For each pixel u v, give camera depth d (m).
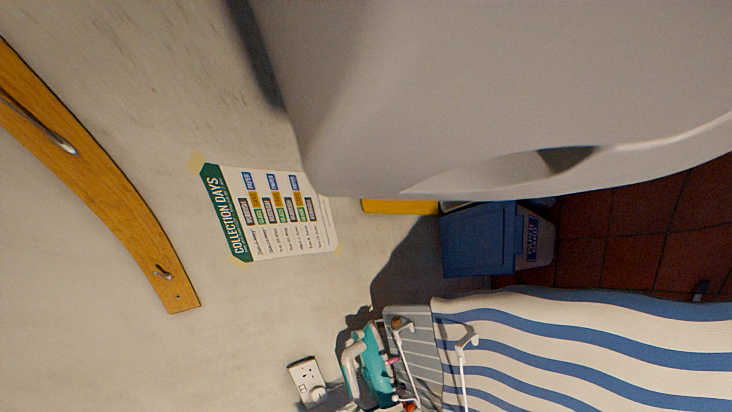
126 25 0.292
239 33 0.341
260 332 0.545
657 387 0.230
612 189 0.628
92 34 0.282
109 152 0.295
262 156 0.404
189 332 0.433
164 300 0.372
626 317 0.222
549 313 0.284
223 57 0.336
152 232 0.329
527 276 1.011
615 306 0.227
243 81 0.353
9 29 0.263
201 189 0.361
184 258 0.382
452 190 0.051
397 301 0.818
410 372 0.613
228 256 0.436
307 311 0.613
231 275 0.456
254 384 0.574
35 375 0.307
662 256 0.623
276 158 0.422
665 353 0.210
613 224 0.679
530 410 0.385
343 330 0.710
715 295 0.569
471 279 1.071
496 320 0.350
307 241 0.544
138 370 0.383
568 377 0.309
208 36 0.325
